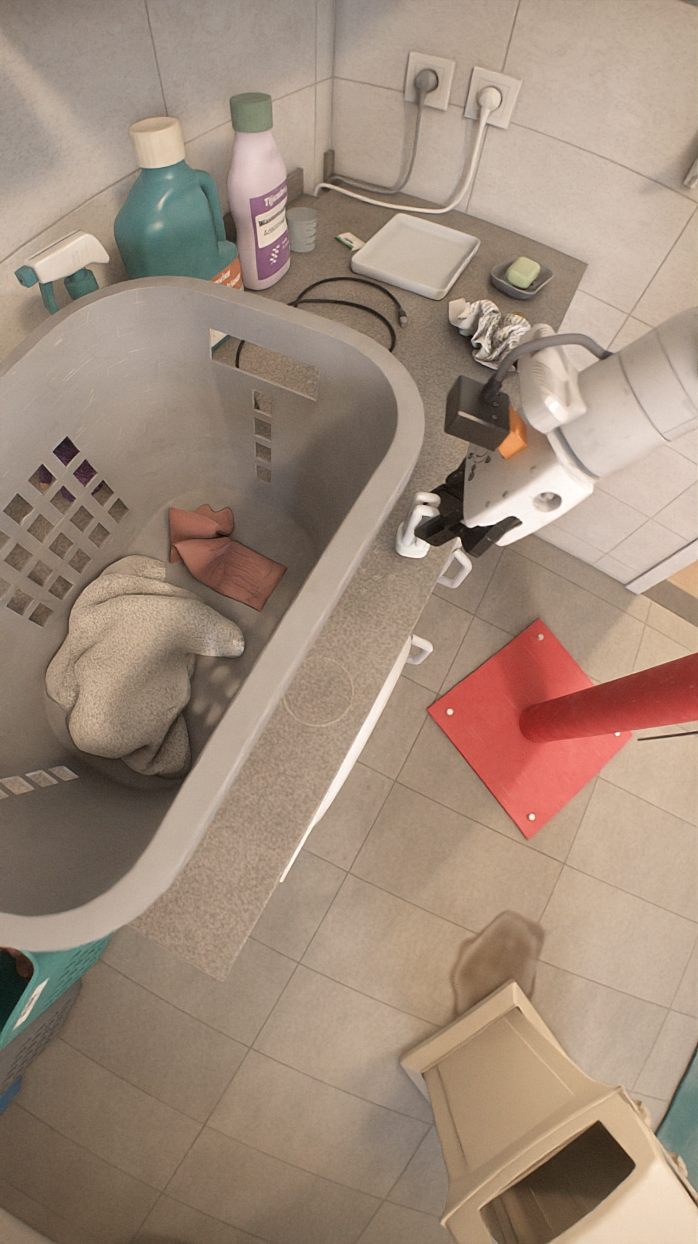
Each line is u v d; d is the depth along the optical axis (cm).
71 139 35.6
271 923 116.6
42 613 46.4
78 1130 92.6
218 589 47.7
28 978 87.9
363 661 47.1
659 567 136.0
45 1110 93.4
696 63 37.5
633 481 114.9
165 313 33.5
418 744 134.0
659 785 133.9
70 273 36.3
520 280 64.9
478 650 143.8
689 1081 102.9
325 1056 105.8
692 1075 103.4
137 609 39.6
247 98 39.8
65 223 41.9
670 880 124.8
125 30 30.9
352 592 49.2
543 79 48.9
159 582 43.2
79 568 48.2
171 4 32.1
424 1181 94.3
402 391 29.1
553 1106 68.1
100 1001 105.9
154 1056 102.3
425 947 116.8
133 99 37.8
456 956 116.3
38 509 36.2
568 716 107.3
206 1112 98.2
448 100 57.7
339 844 124.3
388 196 75.8
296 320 30.8
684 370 20.9
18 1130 90.1
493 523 34.5
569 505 31.2
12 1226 76.9
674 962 116.8
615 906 122.0
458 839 126.4
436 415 57.5
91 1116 94.5
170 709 38.5
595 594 152.6
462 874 123.5
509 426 29.3
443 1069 97.4
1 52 24.1
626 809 131.2
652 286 70.6
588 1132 80.5
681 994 113.5
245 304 31.1
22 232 38.2
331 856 123.2
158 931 38.0
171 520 45.9
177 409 42.0
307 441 40.3
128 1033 103.8
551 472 29.2
